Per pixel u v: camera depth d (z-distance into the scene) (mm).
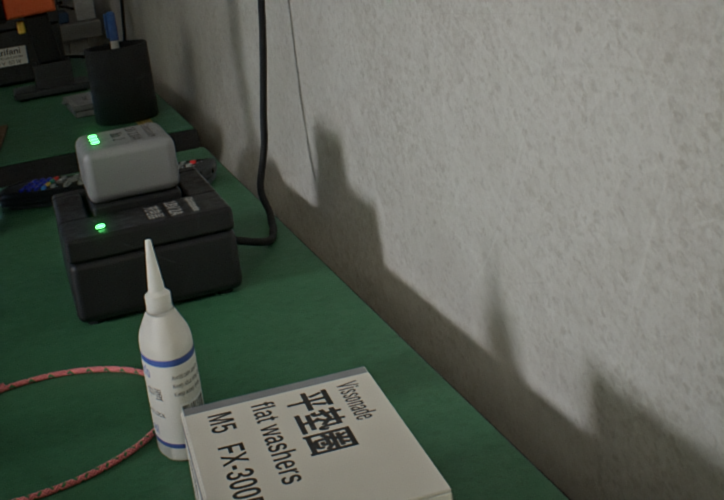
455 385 762
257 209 1022
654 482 519
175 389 570
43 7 1836
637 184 485
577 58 516
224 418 489
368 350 684
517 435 671
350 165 909
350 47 851
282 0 1025
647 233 485
